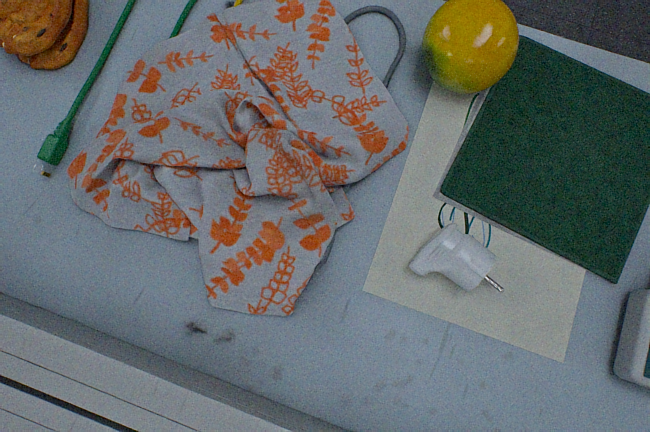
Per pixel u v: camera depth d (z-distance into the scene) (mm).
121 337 328
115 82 371
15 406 273
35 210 349
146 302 333
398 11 382
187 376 299
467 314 328
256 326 328
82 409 280
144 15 384
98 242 343
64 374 277
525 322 326
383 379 320
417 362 322
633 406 314
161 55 367
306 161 301
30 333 282
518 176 345
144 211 330
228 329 328
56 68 372
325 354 324
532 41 369
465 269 302
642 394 315
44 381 276
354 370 321
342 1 385
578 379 318
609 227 336
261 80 363
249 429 269
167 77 368
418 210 345
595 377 318
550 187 342
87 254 341
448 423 313
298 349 325
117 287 336
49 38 350
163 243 342
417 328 327
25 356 279
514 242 339
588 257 331
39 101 369
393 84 368
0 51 379
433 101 364
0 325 283
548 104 357
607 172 344
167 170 322
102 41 380
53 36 352
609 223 336
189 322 330
